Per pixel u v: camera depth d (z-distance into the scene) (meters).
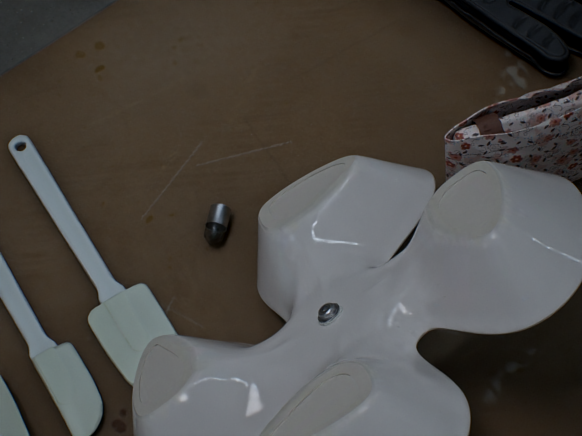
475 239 0.892
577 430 1.029
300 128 1.173
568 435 1.028
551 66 1.153
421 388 0.859
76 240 1.139
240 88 1.198
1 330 1.117
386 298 0.948
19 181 1.179
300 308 0.997
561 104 1.040
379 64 1.194
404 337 0.933
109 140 1.188
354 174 1.037
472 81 1.176
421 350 1.071
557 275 0.882
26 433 1.057
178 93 1.202
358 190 1.033
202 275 1.120
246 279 1.114
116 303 1.107
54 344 1.096
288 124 1.176
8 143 1.198
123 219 1.152
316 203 1.032
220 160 1.167
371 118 1.170
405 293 0.942
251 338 1.091
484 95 1.168
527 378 1.051
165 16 1.241
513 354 1.061
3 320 1.121
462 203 0.928
